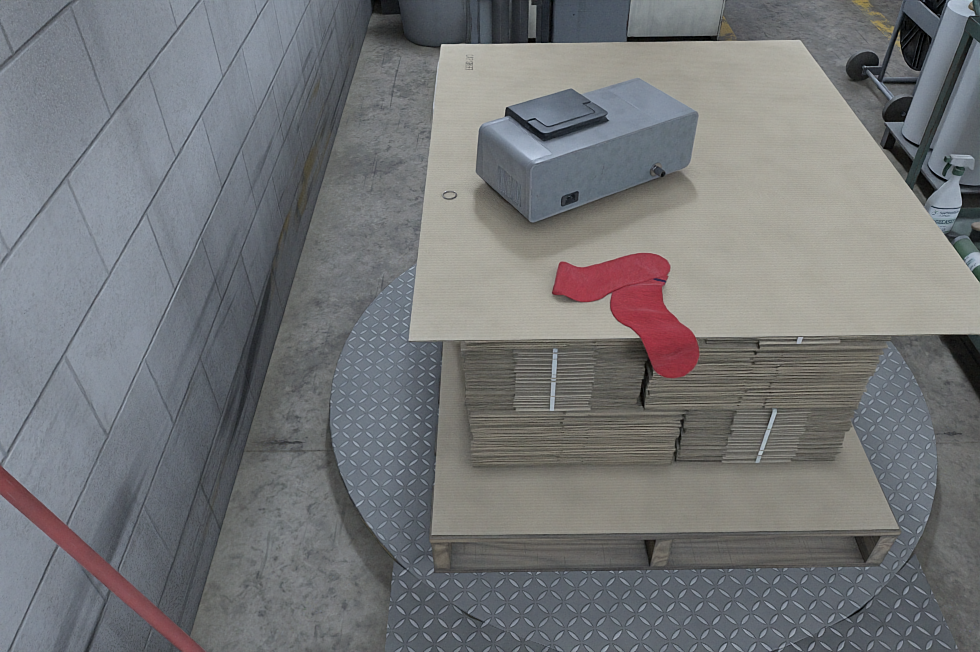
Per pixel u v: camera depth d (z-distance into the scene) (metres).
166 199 1.643
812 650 1.621
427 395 2.169
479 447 1.758
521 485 1.765
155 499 1.571
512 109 1.539
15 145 1.123
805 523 1.681
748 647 1.628
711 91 1.945
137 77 1.514
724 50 2.127
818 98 1.910
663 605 1.700
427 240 1.491
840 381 1.621
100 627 1.345
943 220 2.524
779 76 2.003
